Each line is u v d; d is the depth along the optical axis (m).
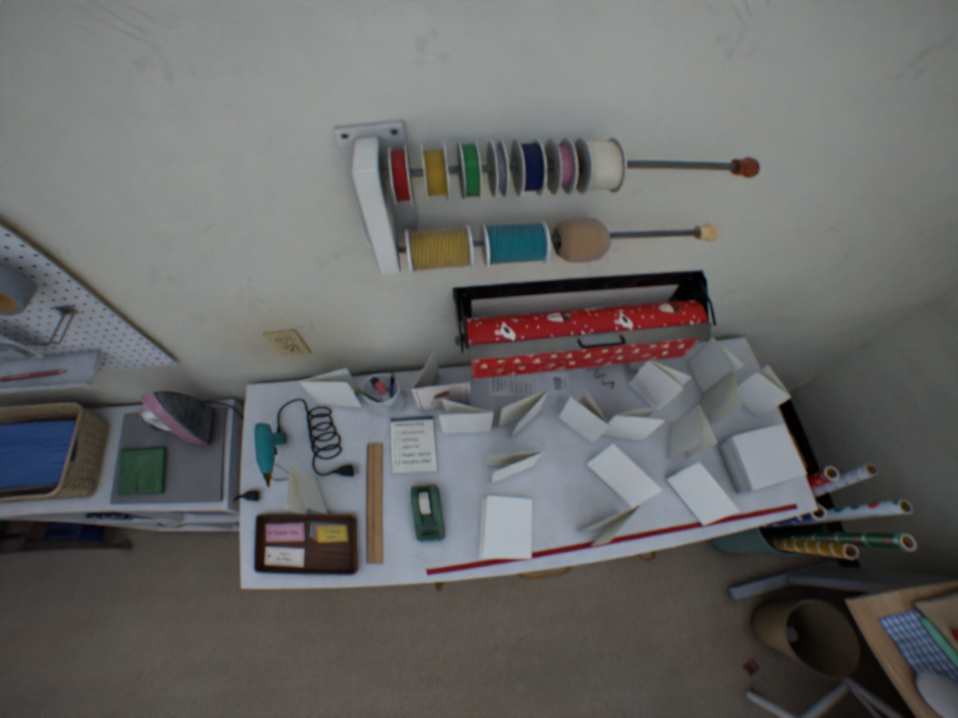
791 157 0.612
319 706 1.320
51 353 0.842
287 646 1.432
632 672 1.395
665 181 0.653
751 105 0.520
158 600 1.495
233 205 0.594
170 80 0.405
